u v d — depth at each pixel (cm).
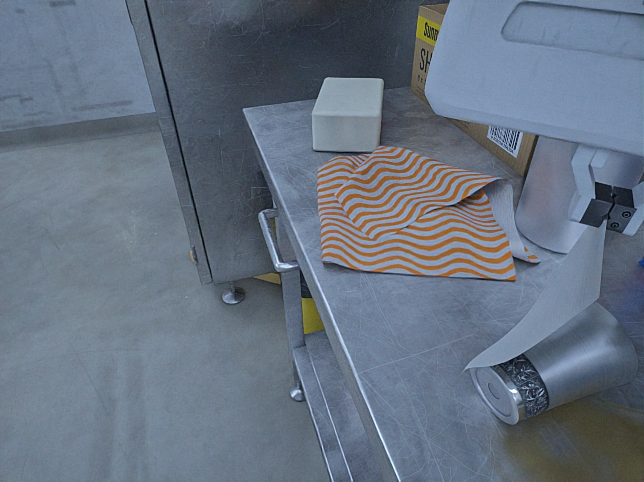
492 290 44.9
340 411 105.2
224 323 160.4
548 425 33.5
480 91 20.2
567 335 31.9
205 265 151.2
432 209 53.2
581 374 31.2
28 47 248.2
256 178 136.6
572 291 24.0
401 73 129.7
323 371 114.1
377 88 72.3
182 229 206.1
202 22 107.0
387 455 32.3
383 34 121.3
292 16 112.0
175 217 213.9
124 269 185.0
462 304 43.5
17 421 132.3
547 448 32.2
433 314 42.6
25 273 184.6
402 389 36.3
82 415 133.3
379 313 42.9
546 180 46.4
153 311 165.9
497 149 66.3
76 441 127.0
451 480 30.7
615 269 46.9
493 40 18.8
